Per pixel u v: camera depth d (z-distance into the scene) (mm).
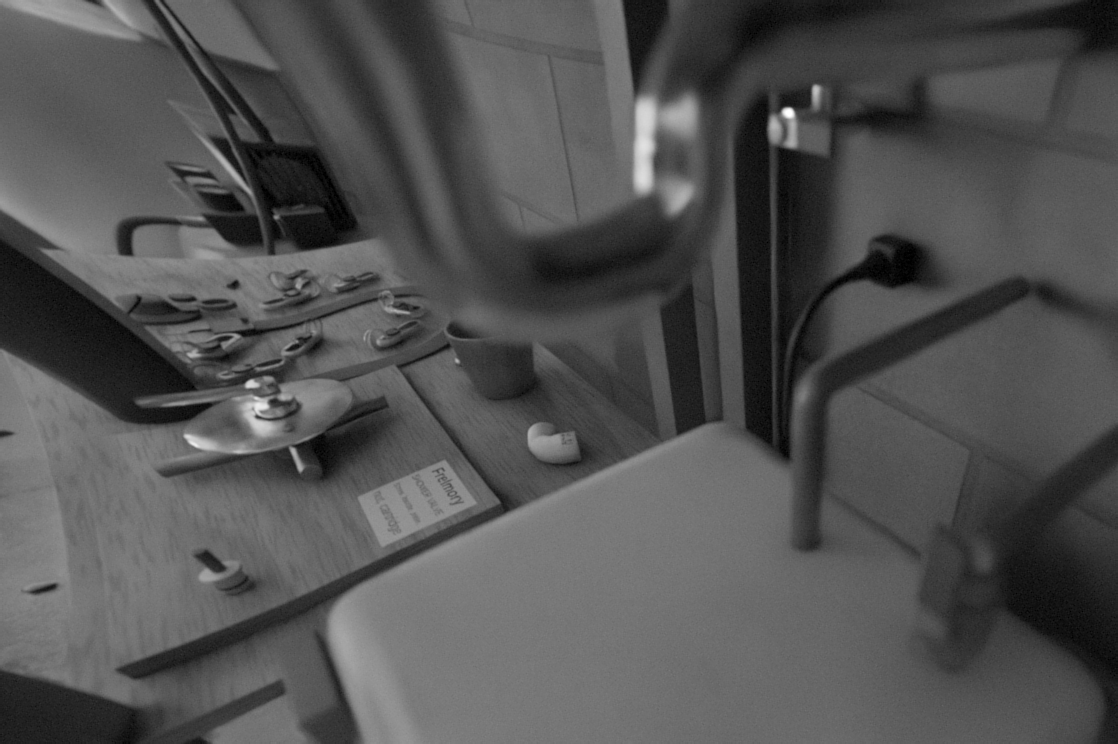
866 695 277
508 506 686
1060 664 291
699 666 288
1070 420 389
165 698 513
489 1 722
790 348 409
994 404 428
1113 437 290
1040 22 253
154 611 556
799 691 278
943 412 466
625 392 921
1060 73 305
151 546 616
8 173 1599
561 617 310
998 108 336
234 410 712
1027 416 412
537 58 694
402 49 130
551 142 757
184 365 875
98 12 1669
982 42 238
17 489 1045
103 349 756
